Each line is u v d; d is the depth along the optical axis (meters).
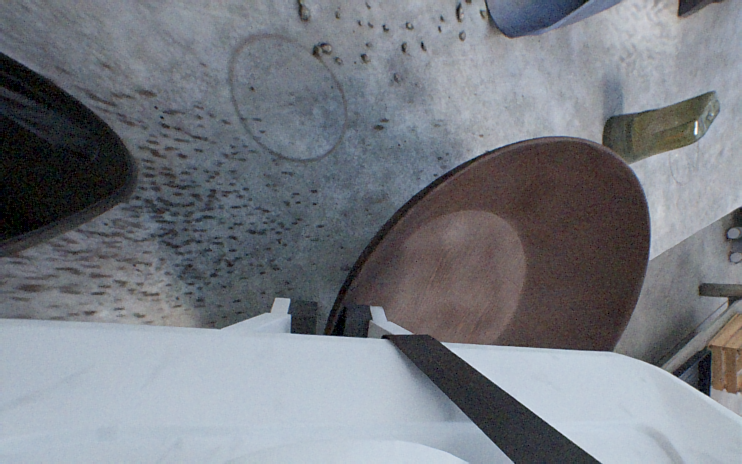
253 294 0.193
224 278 0.185
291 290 0.203
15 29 0.151
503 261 0.215
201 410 0.067
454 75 0.240
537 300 0.237
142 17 0.162
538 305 0.239
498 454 0.075
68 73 0.154
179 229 0.172
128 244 0.163
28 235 0.138
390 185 0.226
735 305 2.199
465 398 0.073
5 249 0.139
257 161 0.186
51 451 0.059
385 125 0.219
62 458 0.058
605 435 0.088
